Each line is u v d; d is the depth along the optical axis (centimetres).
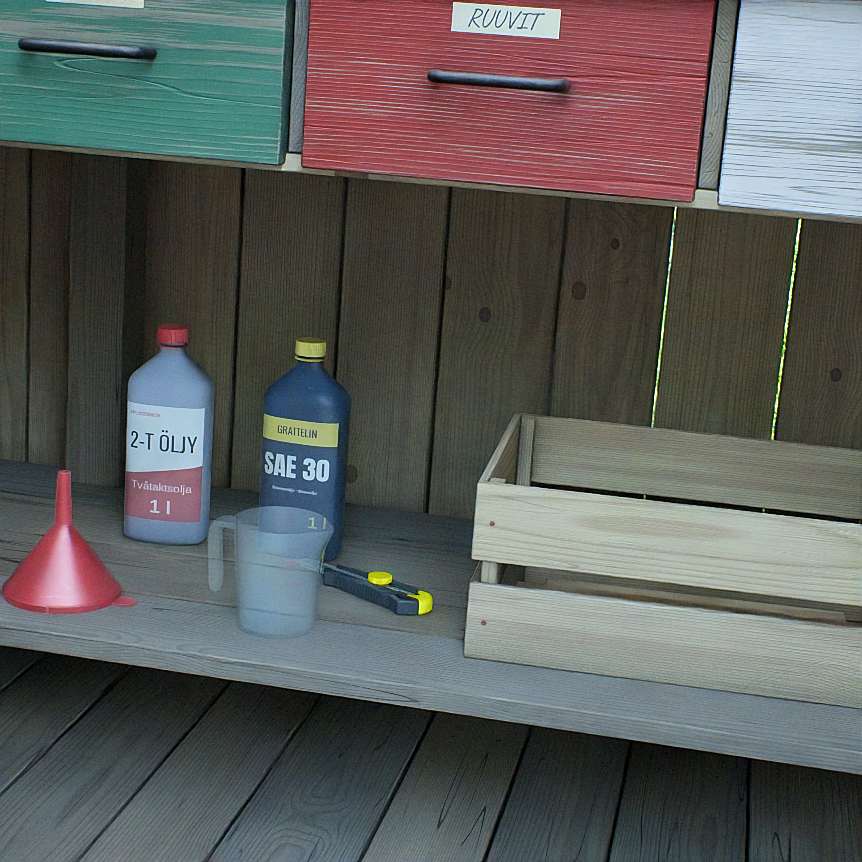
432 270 193.8
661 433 173.2
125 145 135.6
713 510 144.5
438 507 200.3
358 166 132.0
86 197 190.0
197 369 174.5
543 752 185.1
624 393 192.4
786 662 146.4
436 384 198.7
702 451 172.9
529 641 150.1
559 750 186.0
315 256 196.4
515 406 195.4
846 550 143.2
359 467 201.2
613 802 174.2
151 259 200.7
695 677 148.2
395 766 178.9
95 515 185.9
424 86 129.4
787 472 171.8
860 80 122.7
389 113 130.5
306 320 198.4
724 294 187.5
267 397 173.0
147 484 175.8
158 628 153.3
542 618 149.3
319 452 172.1
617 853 163.3
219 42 132.0
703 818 172.1
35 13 134.6
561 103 127.6
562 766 181.9
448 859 159.7
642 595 163.6
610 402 193.0
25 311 205.8
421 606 161.2
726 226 185.7
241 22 131.3
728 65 126.1
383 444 199.9
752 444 171.8
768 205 126.1
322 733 185.9
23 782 169.0
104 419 195.8
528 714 142.9
